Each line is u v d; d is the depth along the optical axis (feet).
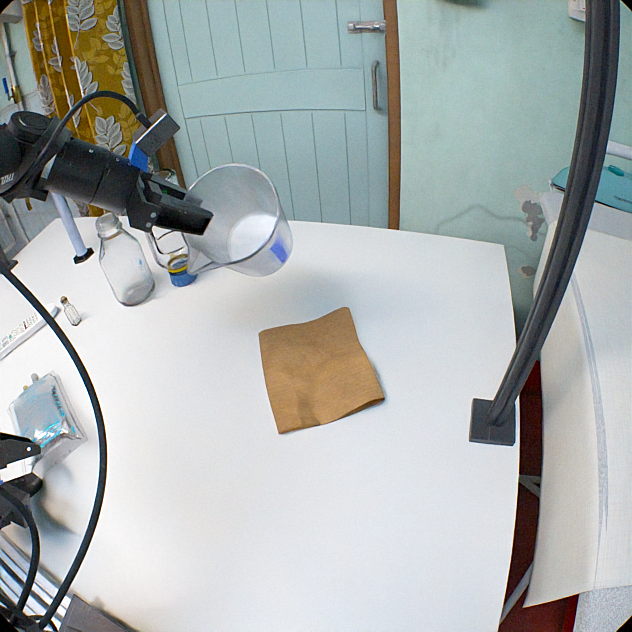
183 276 2.225
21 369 1.868
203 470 1.410
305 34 2.656
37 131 0.792
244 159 3.752
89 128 3.008
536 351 1.070
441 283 2.098
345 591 1.033
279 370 1.722
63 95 2.753
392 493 1.289
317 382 1.677
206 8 2.627
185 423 1.578
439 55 2.260
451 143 2.729
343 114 3.113
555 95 2.105
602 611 0.526
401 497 1.273
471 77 2.292
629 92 1.764
